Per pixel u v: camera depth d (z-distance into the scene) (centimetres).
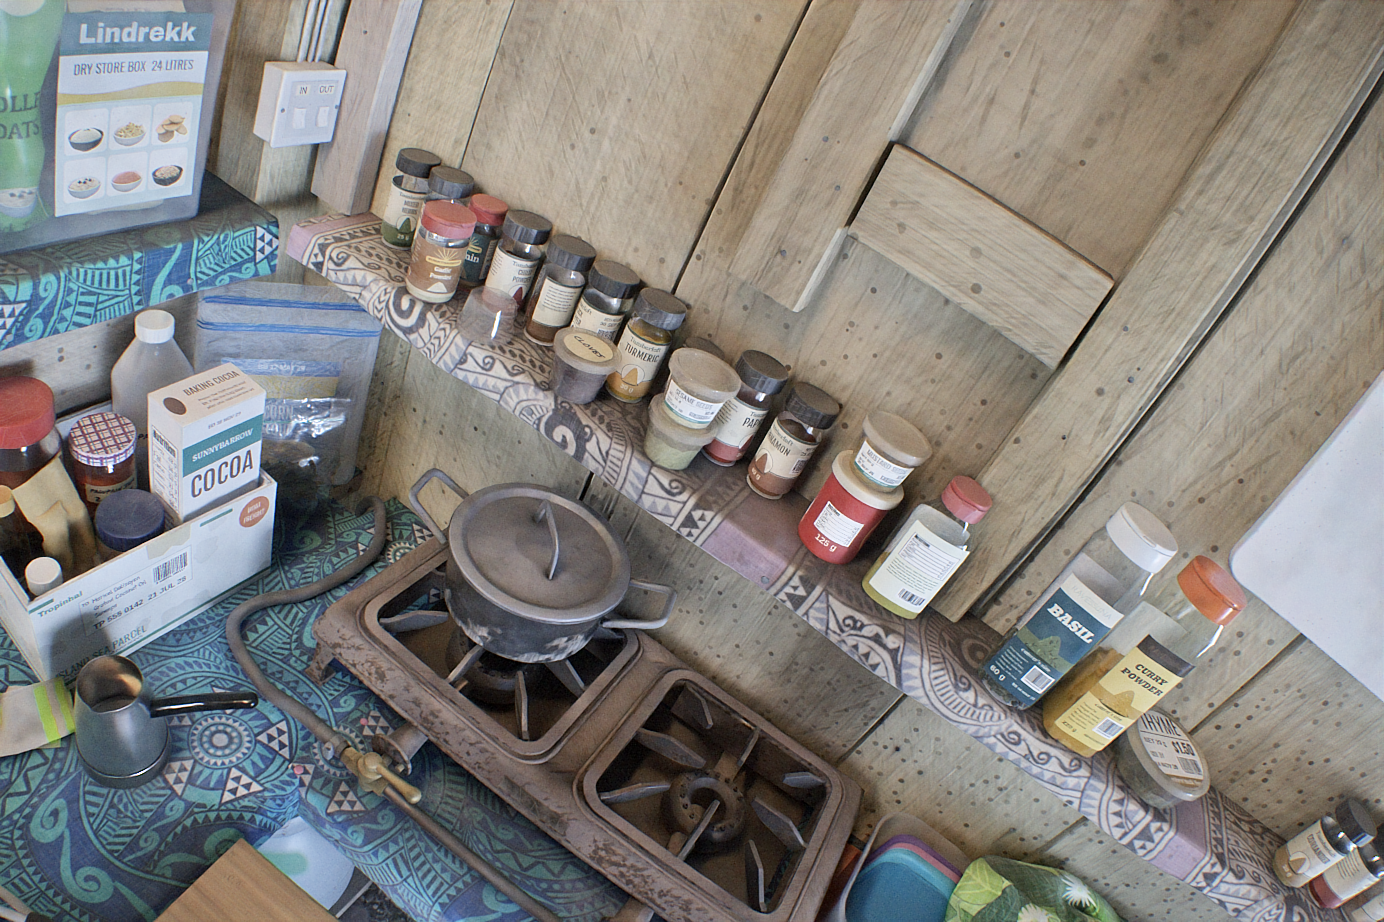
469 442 98.3
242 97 78.8
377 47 75.8
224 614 83.2
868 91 57.7
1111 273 58.4
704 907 69.1
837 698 88.9
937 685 68.5
